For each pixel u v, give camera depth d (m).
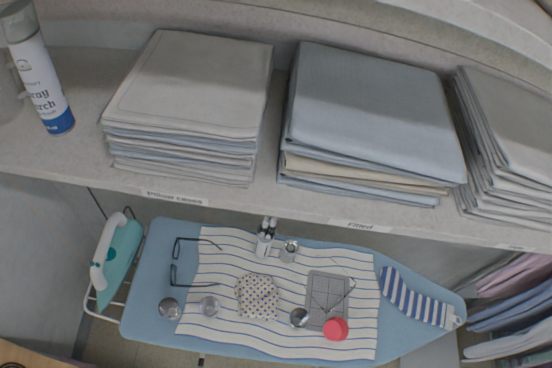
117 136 0.412
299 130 0.388
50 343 1.150
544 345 0.921
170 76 0.447
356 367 0.830
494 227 0.499
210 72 0.463
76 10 0.518
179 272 0.900
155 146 0.412
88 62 0.579
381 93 0.491
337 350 0.842
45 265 1.106
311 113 0.429
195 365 1.515
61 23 0.557
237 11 0.528
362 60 0.523
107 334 1.519
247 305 0.865
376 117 0.454
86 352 1.448
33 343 1.019
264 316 0.851
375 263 1.006
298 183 0.479
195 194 0.451
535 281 1.005
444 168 0.408
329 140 0.392
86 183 0.448
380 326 0.895
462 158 0.431
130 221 0.901
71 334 1.341
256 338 0.832
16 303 0.920
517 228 0.507
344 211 0.472
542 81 0.555
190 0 0.517
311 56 0.502
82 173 0.441
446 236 0.483
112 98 0.406
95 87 0.542
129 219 0.905
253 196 0.463
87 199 1.184
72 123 0.478
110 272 0.818
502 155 0.414
